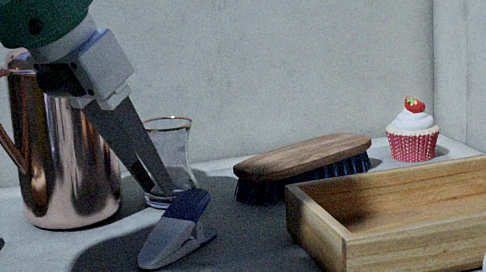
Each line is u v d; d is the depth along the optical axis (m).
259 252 0.712
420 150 0.949
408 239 0.611
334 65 1.042
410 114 0.955
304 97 1.041
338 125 1.064
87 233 0.785
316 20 1.021
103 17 0.946
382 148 1.024
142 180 0.710
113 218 0.824
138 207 0.854
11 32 0.576
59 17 0.574
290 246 0.721
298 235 0.712
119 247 0.744
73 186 0.775
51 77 0.614
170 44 0.976
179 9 0.969
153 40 0.969
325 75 1.042
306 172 0.870
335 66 1.043
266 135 1.039
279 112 1.036
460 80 1.013
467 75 0.995
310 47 1.027
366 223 0.736
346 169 0.923
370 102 1.069
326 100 1.051
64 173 0.770
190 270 0.682
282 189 0.845
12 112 0.775
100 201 0.794
